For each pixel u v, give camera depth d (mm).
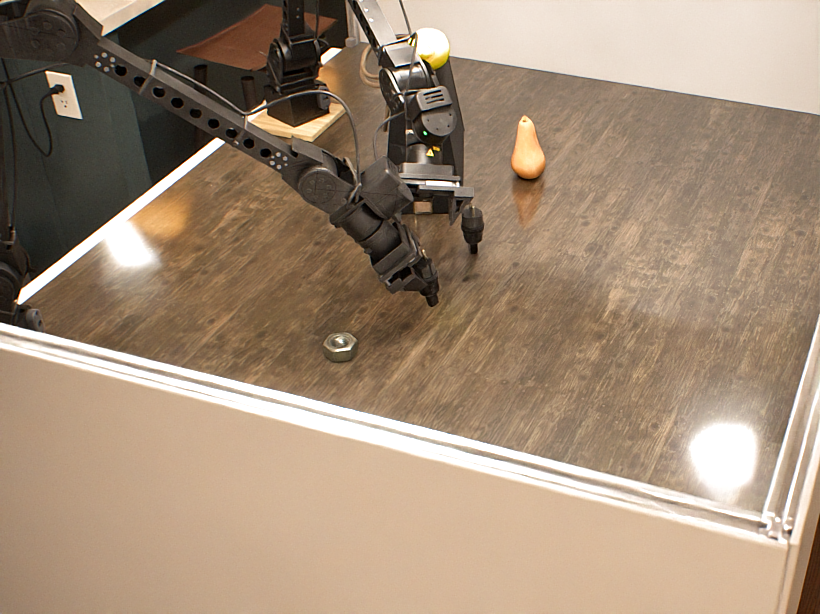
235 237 2046
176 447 826
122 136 2848
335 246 2027
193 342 1799
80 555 956
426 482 757
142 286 1920
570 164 2281
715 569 714
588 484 726
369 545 817
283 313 1865
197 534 881
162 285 1923
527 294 1918
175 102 1571
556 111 2469
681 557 718
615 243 2049
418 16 2662
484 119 2433
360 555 827
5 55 1432
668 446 1623
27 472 910
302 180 1631
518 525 751
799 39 2395
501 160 2290
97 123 2817
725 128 2417
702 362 1778
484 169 2259
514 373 1750
